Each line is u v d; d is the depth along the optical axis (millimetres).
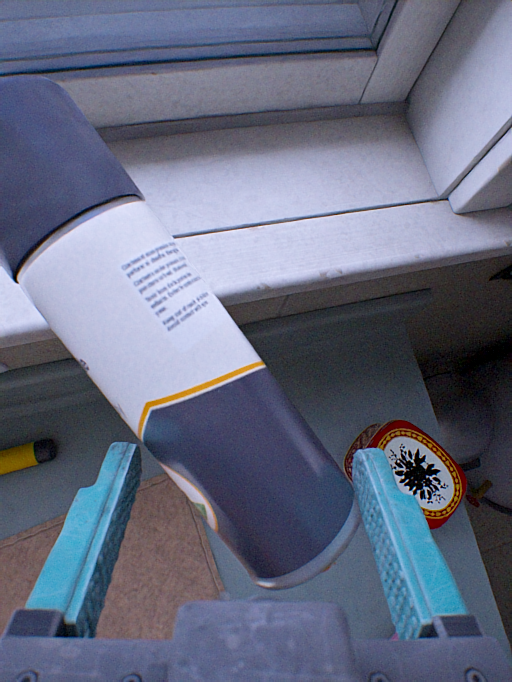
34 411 499
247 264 261
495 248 295
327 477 164
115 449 161
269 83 262
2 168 131
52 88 144
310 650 69
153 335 141
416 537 132
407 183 295
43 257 136
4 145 130
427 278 484
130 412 151
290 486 153
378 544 142
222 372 149
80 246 136
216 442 147
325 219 278
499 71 225
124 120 262
